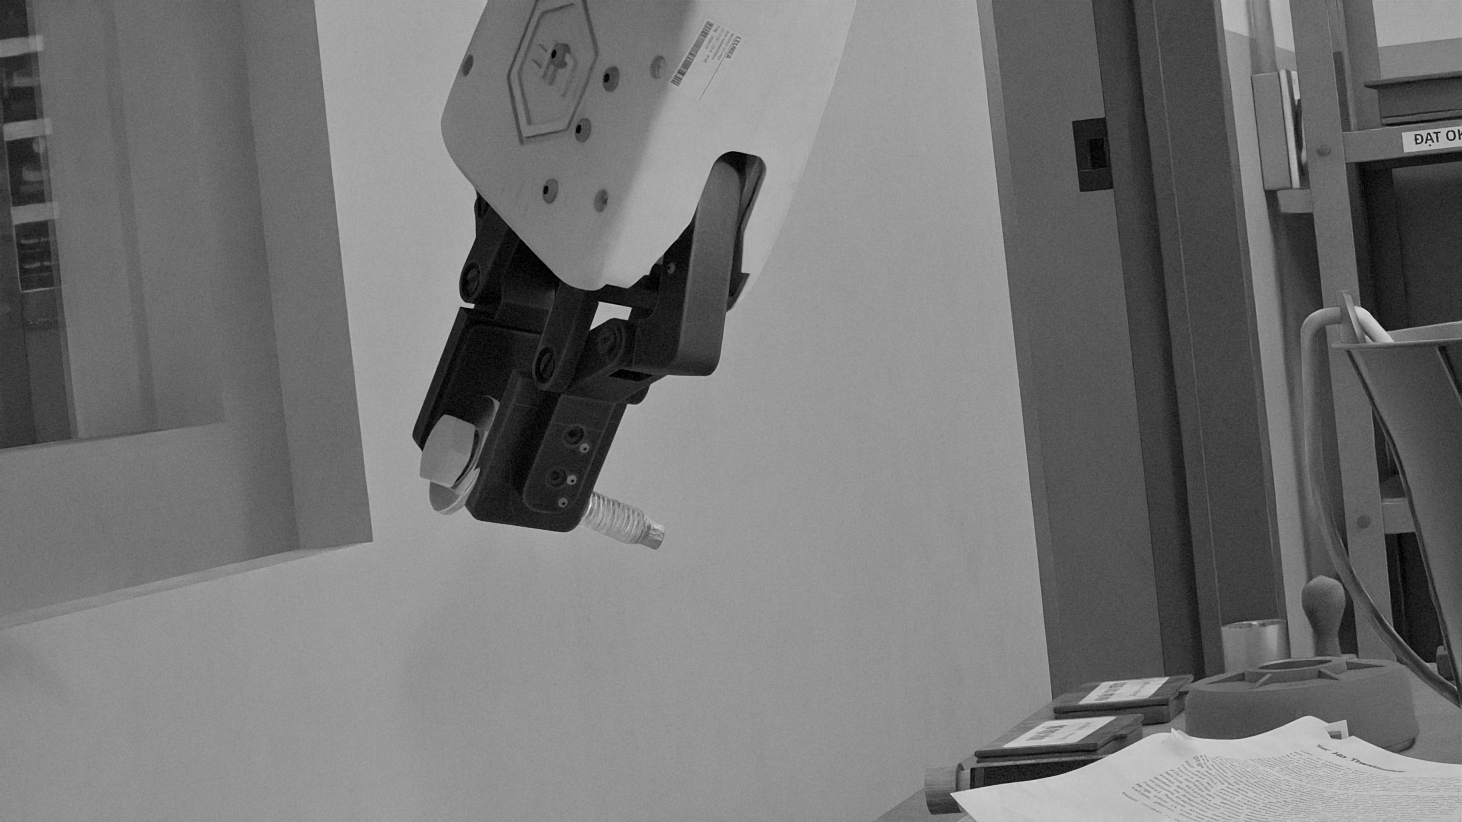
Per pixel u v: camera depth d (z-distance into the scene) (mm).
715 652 1625
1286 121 3468
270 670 1161
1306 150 3456
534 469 848
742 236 814
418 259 1322
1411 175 3887
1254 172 3435
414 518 1294
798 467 1787
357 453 1255
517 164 834
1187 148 3312
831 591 1823
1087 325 4163
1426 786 1643
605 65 807
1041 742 1894
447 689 1308
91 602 1074
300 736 1178
